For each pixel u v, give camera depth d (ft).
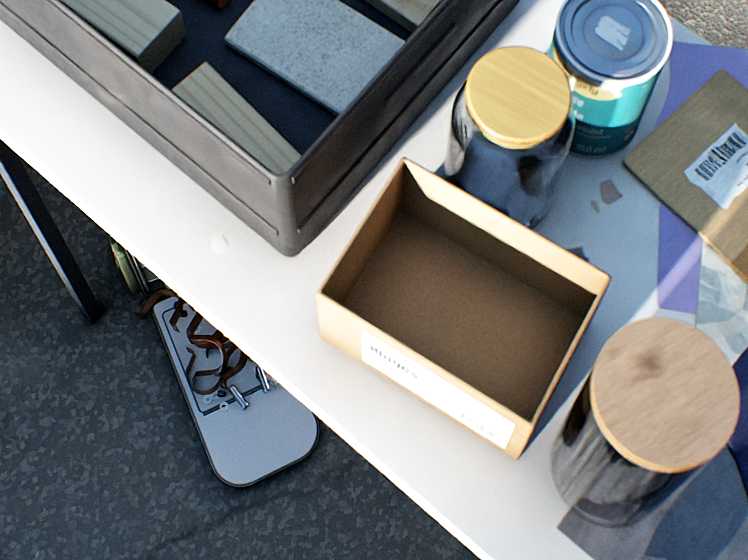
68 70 3.316
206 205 3.216
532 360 3.022
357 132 2.958
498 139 2.761
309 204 2.971
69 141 3.297
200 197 3.227
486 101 2.791
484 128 2.765
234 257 3.151
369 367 3.010
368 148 3.107
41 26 3.187
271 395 5.484
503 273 3.124
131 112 3.149
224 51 3.407
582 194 3.243
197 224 3.192
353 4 3.482
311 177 2.867
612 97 3.000
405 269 3.127
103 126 3.319
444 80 3.323
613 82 2.938
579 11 3.043
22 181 4.408
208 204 3.218
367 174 3.232
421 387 2.886
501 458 2.925
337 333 2.938
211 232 3.182
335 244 3.170
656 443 2.312
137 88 2.976
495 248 3.041
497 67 2.832
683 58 3.434
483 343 3.040
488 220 2.936
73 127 3.317
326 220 3.165
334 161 2.940
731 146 3.293
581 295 2.968
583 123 3.137
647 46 2.999
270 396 5.482
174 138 3.062
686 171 3.258
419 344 3.037
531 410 2.965
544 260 2.932
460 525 2.854
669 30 3.007
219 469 5.333
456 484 2.897
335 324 2.888
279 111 3.323
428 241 3.162
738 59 3.435
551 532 2.849
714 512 2.870
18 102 3.350
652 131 3.313
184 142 3.025
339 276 2.888
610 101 3.018
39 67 3.401
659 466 2.295
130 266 5.446
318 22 3.404
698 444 2.312
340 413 2.970
